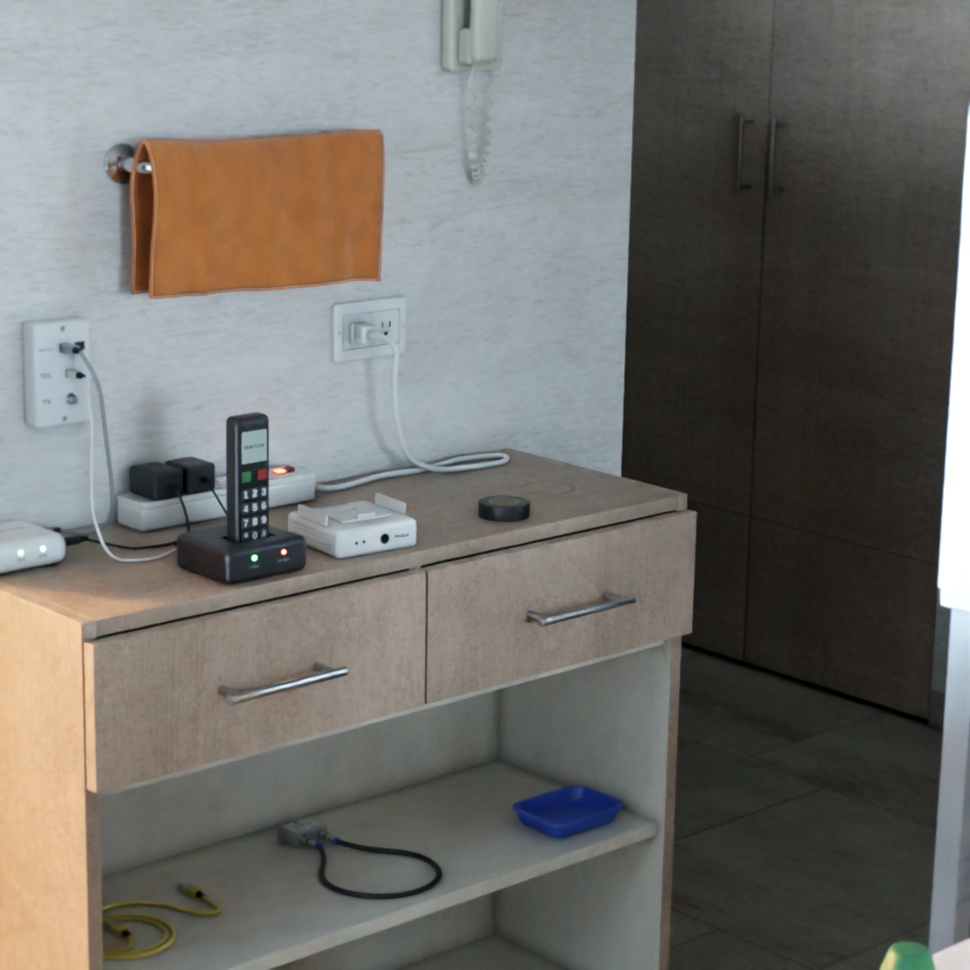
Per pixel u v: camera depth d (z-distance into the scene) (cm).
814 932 368.1
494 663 283.3
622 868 320.0
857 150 455.0
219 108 284.5
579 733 322.5
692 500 500.3
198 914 282.0
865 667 472.2
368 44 297.9
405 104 303.7
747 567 491.7
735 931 368.0
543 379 329.4
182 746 254.0
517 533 284.5
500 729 334.4
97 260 277.0
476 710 331.2
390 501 278.9
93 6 270.3
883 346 457.2
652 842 315.0
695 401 495.6
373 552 272.6
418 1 302.0
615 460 342.1
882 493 462.6
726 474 492.1
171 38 278.1
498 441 325.8
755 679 488.6
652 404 504.9
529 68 316.8
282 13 288.1
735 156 477.8
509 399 325.7
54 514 279.6
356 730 316.8
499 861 299.8
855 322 461.4
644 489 305.4
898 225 450.4
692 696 477.3
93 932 253.0
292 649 261.7
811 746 450.1
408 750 323.9
